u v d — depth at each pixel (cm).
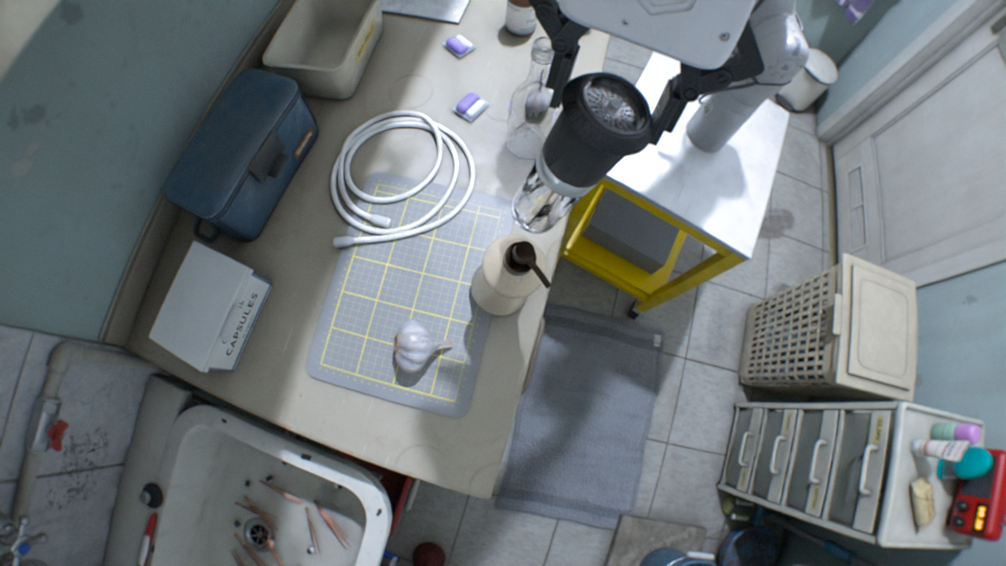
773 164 83.6
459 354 53.3
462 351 53.4
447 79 65.7
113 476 50.6
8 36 7.8
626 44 181.7
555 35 24.1
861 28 140.6
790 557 115.0
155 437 54.7
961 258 84.9
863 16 135.1
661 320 145.2
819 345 98.6
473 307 55.1
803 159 168.9
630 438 132.4
